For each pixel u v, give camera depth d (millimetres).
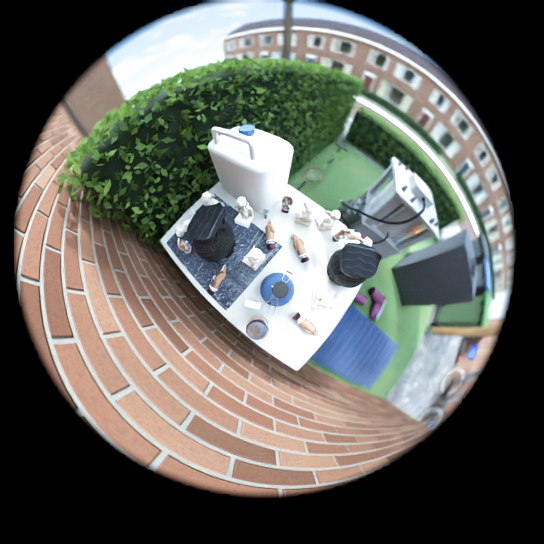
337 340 984
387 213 617
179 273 783
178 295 555
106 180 244
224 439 84
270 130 780
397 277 1110
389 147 1296
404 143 1049
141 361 151
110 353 100
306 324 424
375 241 855
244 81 355
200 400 163
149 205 500
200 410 136
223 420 137
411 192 476
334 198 1433
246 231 553
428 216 436
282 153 364
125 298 252
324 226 526
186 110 310
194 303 621
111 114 116
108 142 182
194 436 65
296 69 363
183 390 162
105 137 141
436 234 404
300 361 408
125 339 158
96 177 196
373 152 1584
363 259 343
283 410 257
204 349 364
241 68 255
